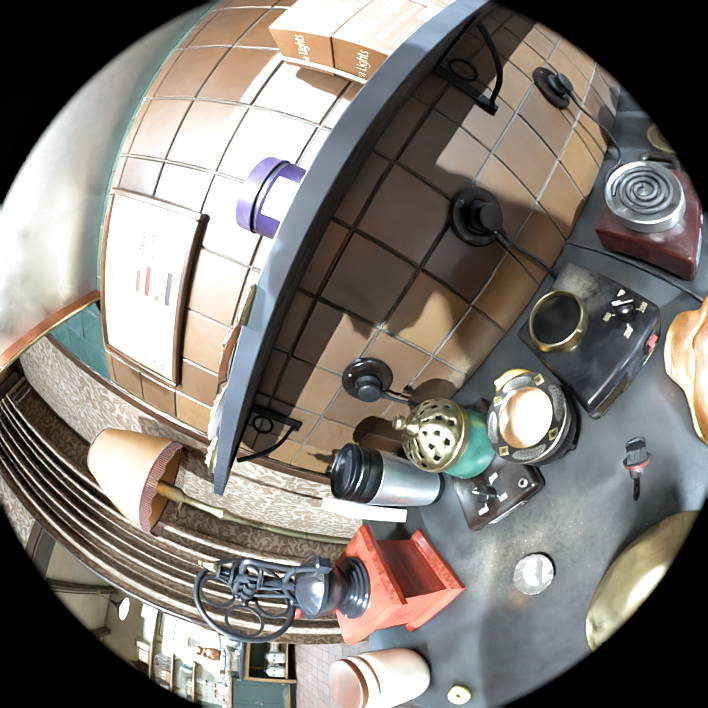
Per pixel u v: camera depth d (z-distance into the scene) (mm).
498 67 72
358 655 138
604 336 133
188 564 543
